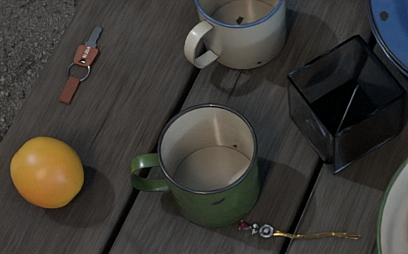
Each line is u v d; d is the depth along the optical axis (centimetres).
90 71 107.2
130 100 105.1
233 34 99.6
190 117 95.8
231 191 91.7
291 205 98.0
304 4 108.2
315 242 96.0
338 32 106.2
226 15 108.3
